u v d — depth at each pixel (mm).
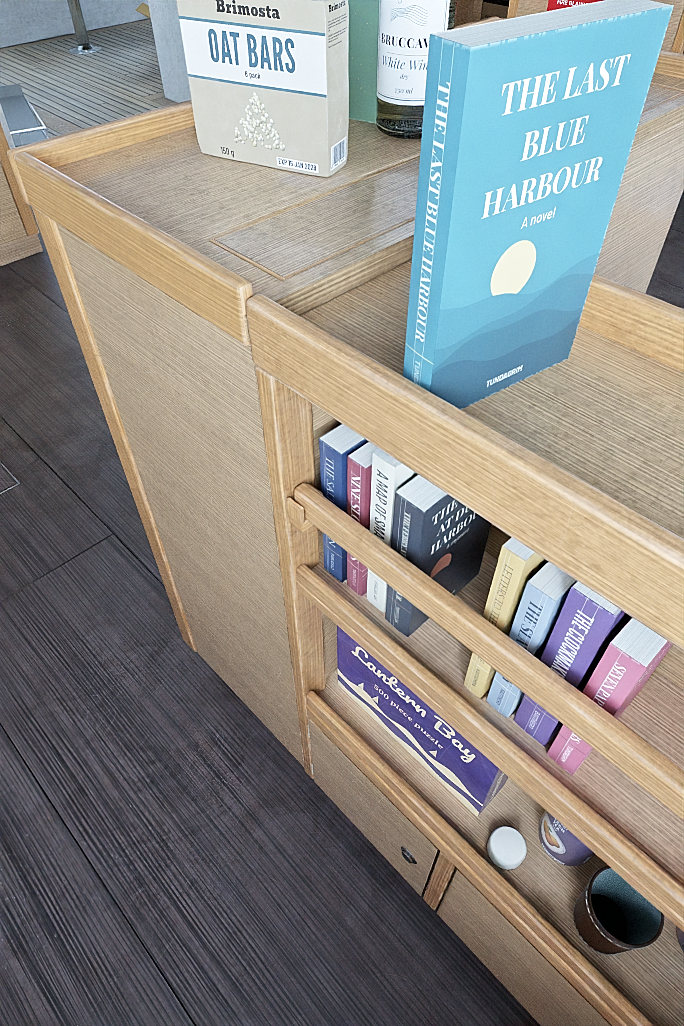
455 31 282
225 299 466
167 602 1409
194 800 1134
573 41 292
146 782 1155
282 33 552
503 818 779
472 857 724
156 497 884
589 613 423
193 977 965
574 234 377
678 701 582
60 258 665
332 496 586
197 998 949
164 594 1423
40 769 1171
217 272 460
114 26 4791
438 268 338
